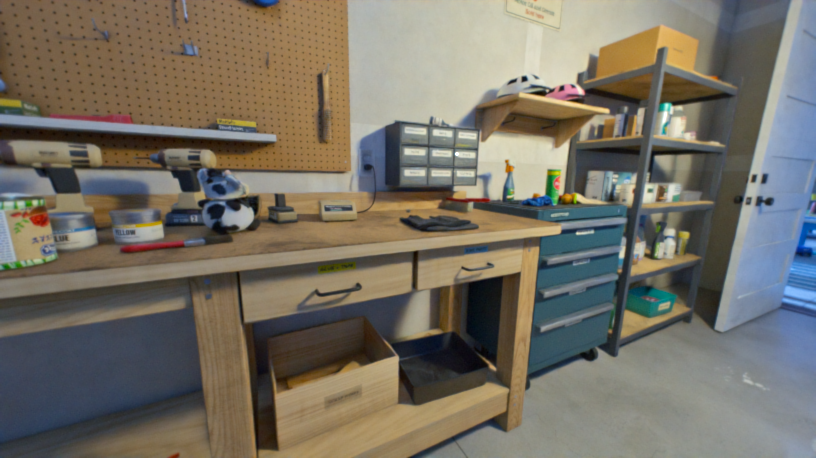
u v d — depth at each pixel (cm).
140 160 97.4
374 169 136.5
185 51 97.6
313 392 94.8
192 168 90.4
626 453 117.1
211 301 66.1
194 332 115.1
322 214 102.6
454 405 112.3
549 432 125.7
